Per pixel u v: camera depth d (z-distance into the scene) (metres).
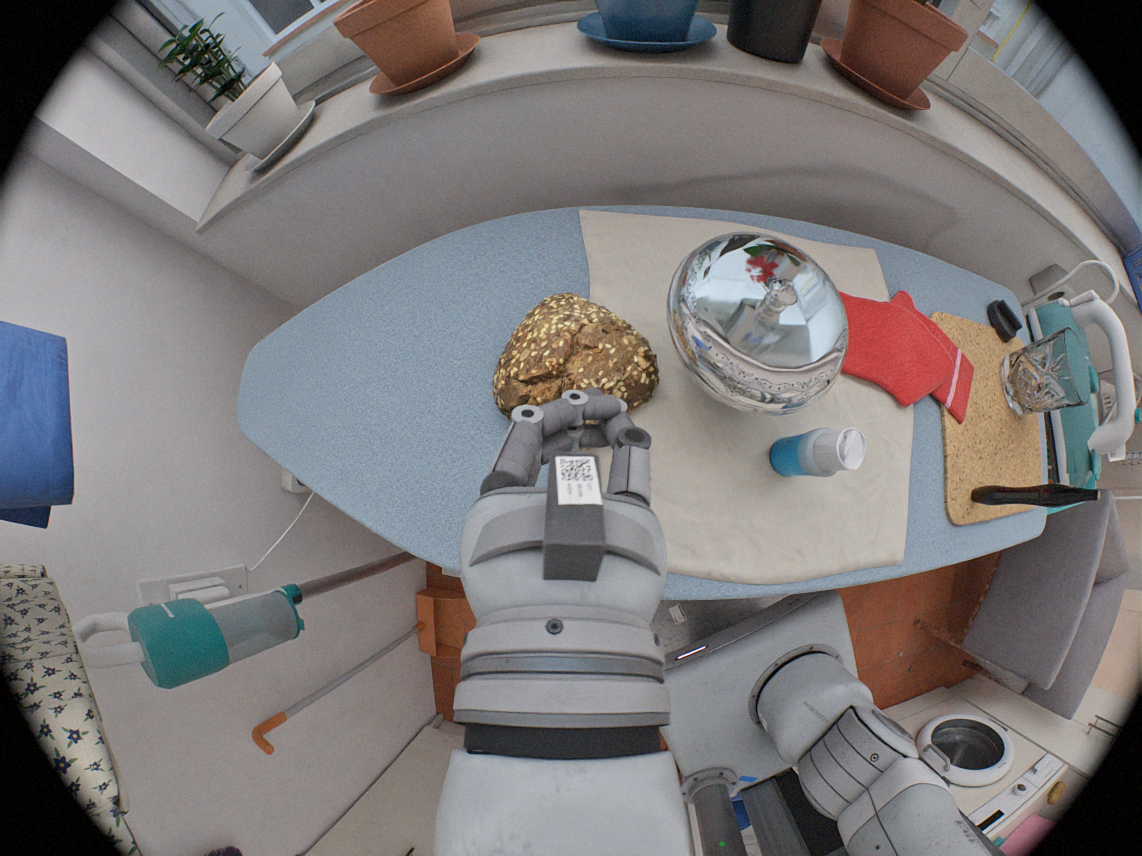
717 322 0.162
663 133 0.246
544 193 0.344
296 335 0.305
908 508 0.198
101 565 0.149
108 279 0.157
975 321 0.202
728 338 0.160
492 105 0.218
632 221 0.264
